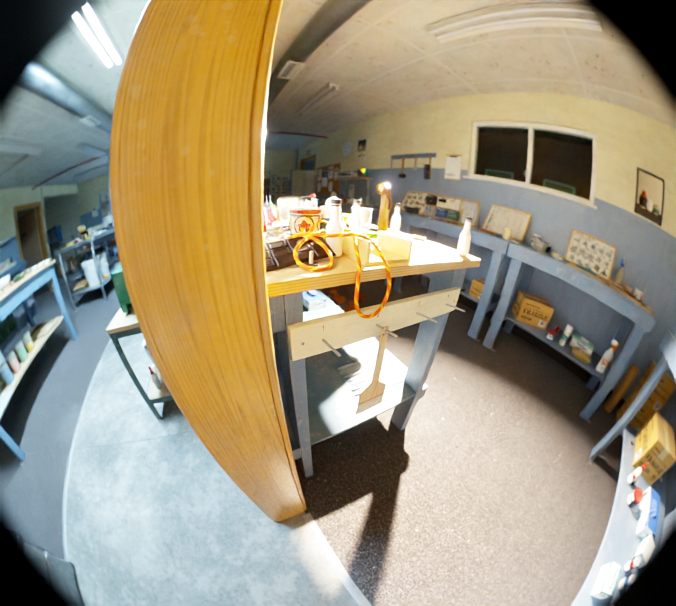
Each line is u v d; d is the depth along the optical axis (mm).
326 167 4473
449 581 360
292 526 605
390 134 2700
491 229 1780
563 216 1208
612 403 815
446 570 408
